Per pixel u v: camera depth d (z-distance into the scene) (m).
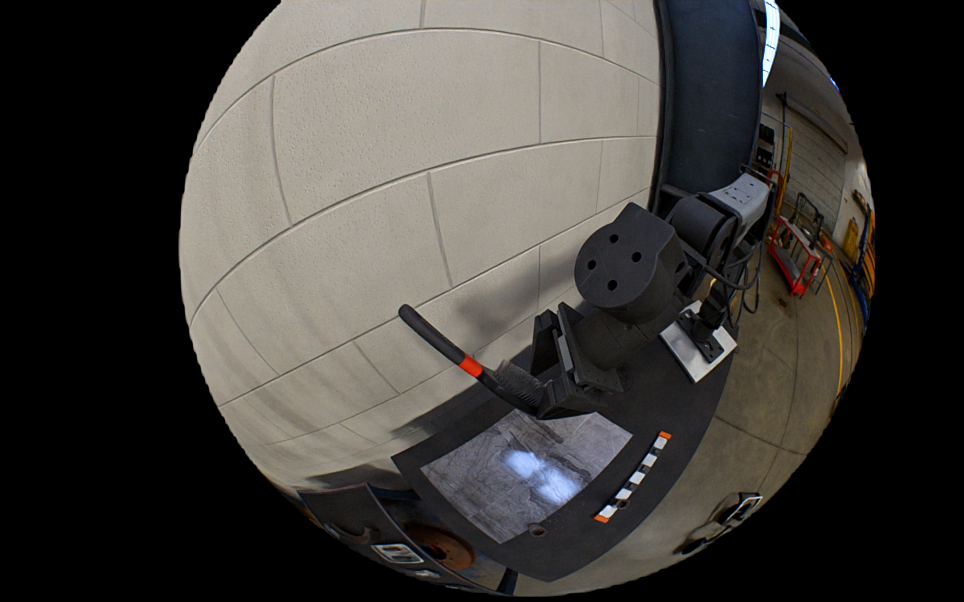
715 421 0.901
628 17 0.384
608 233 0.163
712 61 0.449
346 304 0.271
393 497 0.310
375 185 0.250
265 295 0.160
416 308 0.366
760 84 0.303
